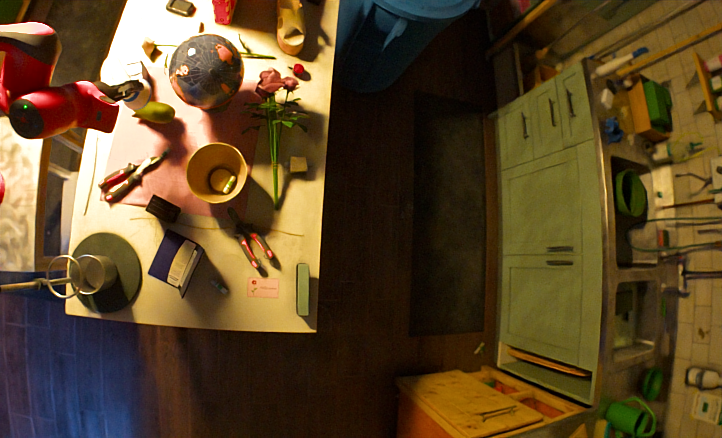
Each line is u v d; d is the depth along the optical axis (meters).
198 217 0.886
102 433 1.355
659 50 1.508
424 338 1.954
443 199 2.106
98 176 0.813
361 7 1.264
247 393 1.630
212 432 1.540
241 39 0.984
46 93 0.416
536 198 1.813
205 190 0.880
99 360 1.423
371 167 1.999
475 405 1.391
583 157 1.487
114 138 0.838
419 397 1.542
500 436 1.122
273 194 0.954
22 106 0.380
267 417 1.638
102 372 1.419
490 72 2.384
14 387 1.226
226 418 1.575
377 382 1.837
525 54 2.273
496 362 2.041
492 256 2.165
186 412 1.519
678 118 1.429
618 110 1.477
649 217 1.509
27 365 1.280
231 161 0.903
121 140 0.844
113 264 0.777
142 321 0.803
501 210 2.188
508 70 2.220
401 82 2.140
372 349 1.856
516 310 1.876
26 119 0.392
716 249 1.196
